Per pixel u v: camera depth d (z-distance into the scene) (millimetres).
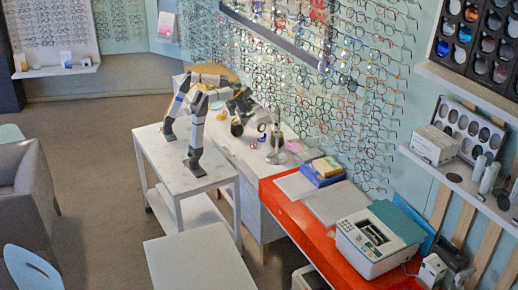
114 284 2714
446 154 1509
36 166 2626
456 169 1498
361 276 1839
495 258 1580
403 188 2004
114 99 4976
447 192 1722
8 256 1816
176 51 4523
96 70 4557
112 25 4545
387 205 1995
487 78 1302
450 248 1725
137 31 4620
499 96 1261
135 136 2865
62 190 3531
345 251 1899
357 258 1820
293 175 2465
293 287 2249
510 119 1165
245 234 3134
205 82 2684
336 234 1943
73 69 4539
